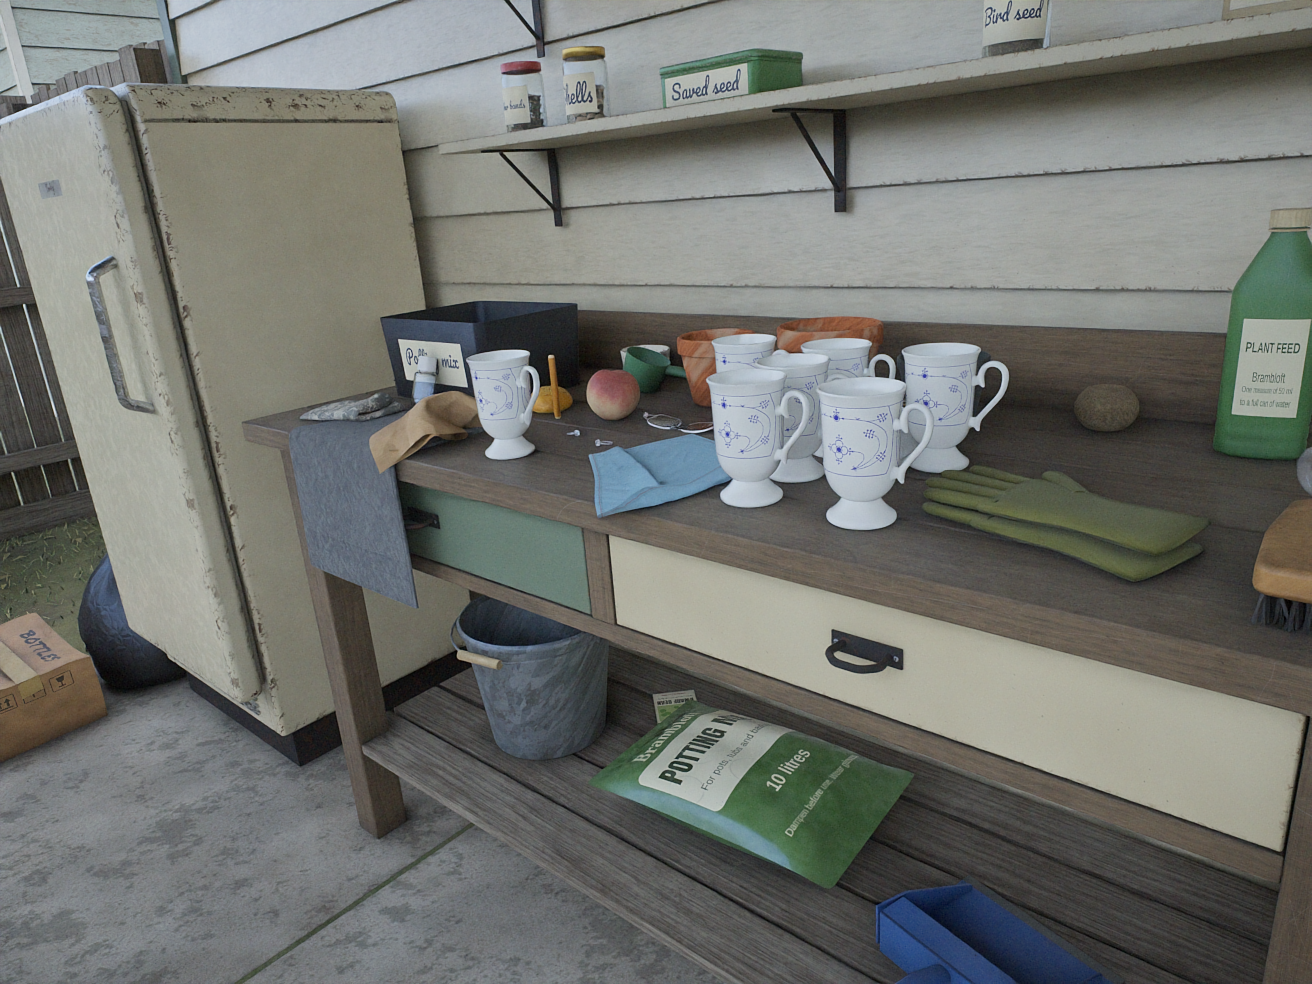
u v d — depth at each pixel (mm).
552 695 1578
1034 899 1241
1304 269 910
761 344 1131
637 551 1047
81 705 2278
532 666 1546
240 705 2124
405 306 2049
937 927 1127
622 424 1341
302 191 1829
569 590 1154
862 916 1235
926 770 1526
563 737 1623
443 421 1327
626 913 1280
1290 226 909
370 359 2003
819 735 1645
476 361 1159
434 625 2251
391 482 1268
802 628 915
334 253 1901
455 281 2084
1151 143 1102
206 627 1901
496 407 1176
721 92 1280
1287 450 961
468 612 1697
